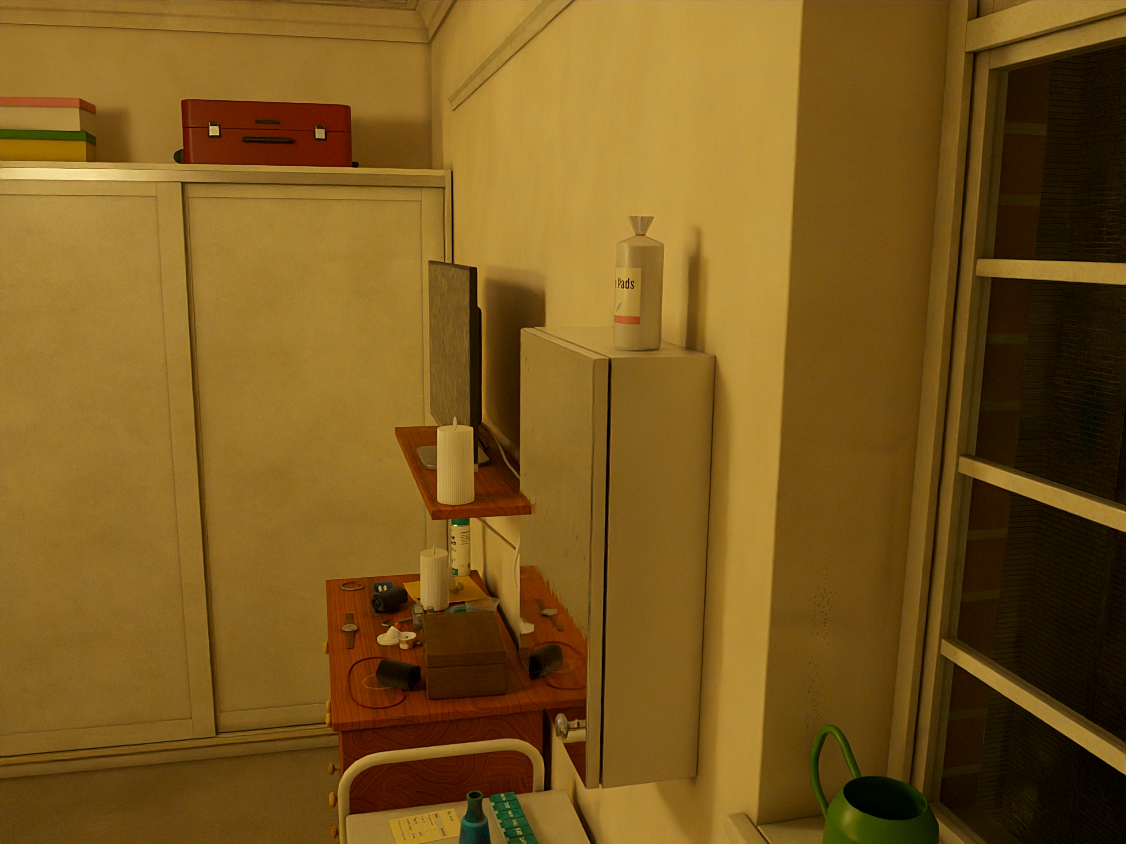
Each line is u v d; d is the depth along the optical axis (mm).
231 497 3317
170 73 3528
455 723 2045
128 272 3076
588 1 1638
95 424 3138
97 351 3098
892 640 1103
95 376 3110
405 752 1812
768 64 1008
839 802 958
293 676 3491
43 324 3043
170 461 3219
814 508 1044
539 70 2001
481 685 2082
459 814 1825
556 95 1872
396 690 2112
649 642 1223
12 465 3099
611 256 1566
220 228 3144
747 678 1116
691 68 1211
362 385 3354
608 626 1205
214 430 3261
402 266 3310
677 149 1268
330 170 3153
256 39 3578
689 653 1241
